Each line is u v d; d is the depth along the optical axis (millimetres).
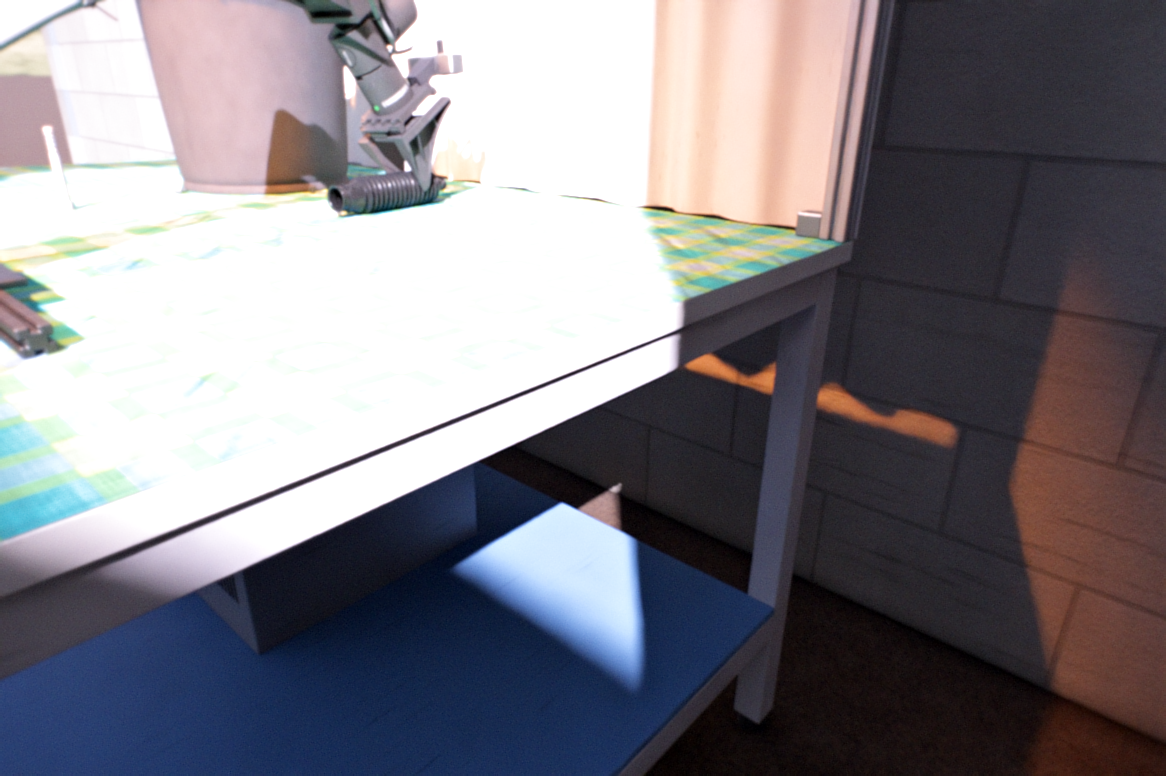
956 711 1139
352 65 890
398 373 442
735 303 666
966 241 1070
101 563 319
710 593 1022
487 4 1117
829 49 822
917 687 1183
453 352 477
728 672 928
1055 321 1023
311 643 921
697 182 973
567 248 774
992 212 1037
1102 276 973
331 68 1095
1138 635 1065
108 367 445
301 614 931
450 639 931
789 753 1064
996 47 980
